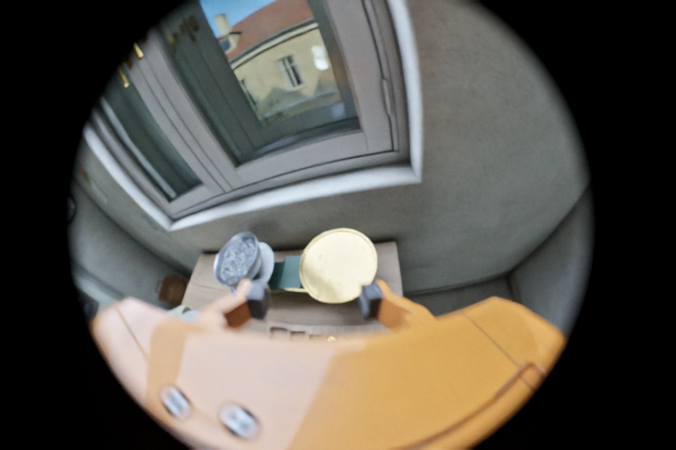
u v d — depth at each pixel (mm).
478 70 122
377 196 353
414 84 178
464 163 256
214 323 51
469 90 152
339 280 304
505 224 374
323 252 353
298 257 414
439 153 252
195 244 661
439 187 312
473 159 244
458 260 578
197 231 553
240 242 428
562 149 129
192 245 678
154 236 691
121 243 714
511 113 148
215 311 58
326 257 344
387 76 218
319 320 383
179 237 629
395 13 109
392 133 307
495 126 180
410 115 247
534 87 88
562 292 253
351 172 381
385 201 363
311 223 448
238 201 473
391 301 77
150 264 979
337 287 296
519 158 205
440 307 858
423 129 225
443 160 262
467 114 183
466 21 71
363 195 355
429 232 440
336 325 364
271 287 415
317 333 342
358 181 353
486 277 776
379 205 374
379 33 157
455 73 140
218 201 507
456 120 197
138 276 830
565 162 144
